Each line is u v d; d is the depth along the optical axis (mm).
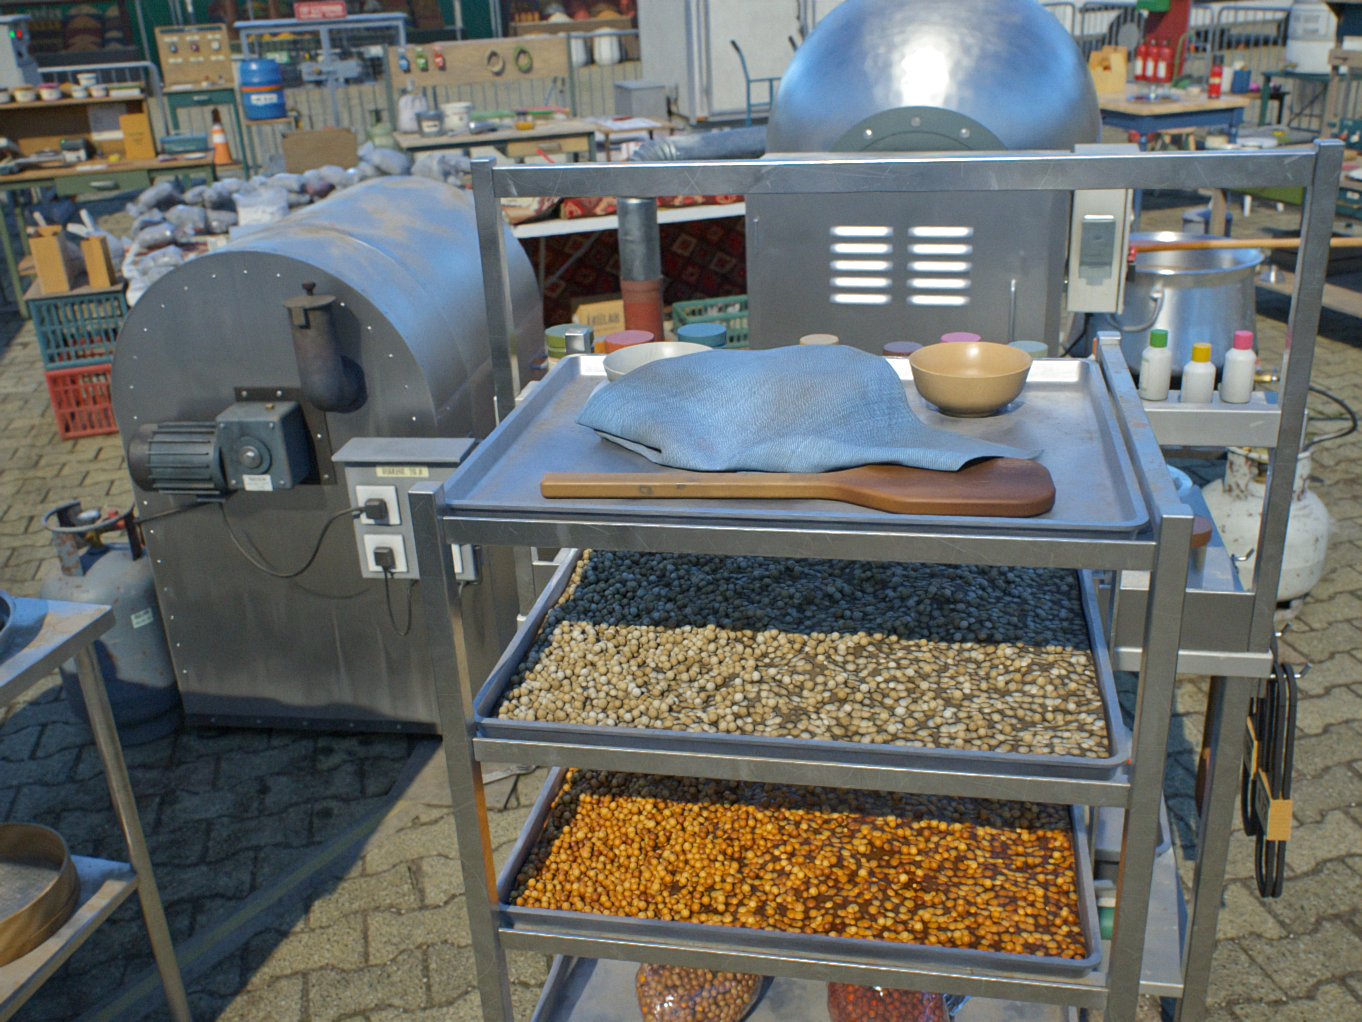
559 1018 1467
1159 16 11308
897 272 3018
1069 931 1233
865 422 1243
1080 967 1171
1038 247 2914
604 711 1218
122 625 3073
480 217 1671
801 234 3041
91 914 2080
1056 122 3203
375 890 2667
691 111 10672
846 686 1222
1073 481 1143
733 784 1451
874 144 3223
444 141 7660
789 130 3380
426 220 3222
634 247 4028
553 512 1089
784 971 1211
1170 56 11110
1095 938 1202
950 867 1319
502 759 1174
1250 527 3407
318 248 2778
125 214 10547
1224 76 10133
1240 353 1675
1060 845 1346
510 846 2779
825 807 1394
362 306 2704
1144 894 1091
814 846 1338
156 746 3206
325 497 2898
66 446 5319
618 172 1616
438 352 2854
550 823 1421
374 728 3132
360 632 3030
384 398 2781
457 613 1126
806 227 3031
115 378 2850
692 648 1297
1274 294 6627
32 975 1958
